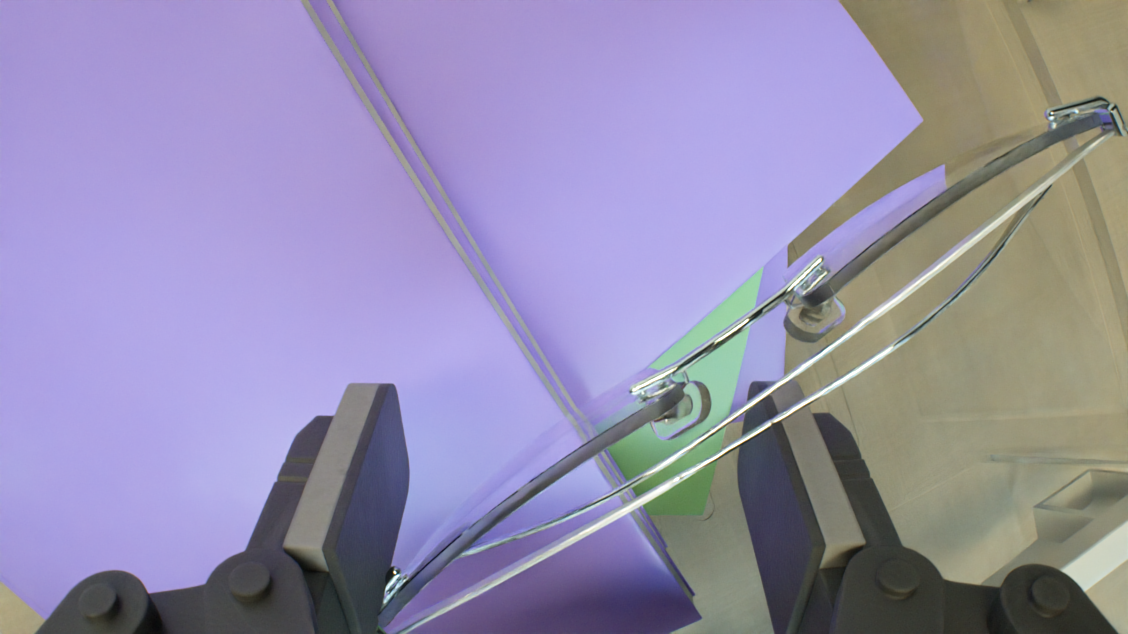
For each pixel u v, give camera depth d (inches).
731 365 7.13
